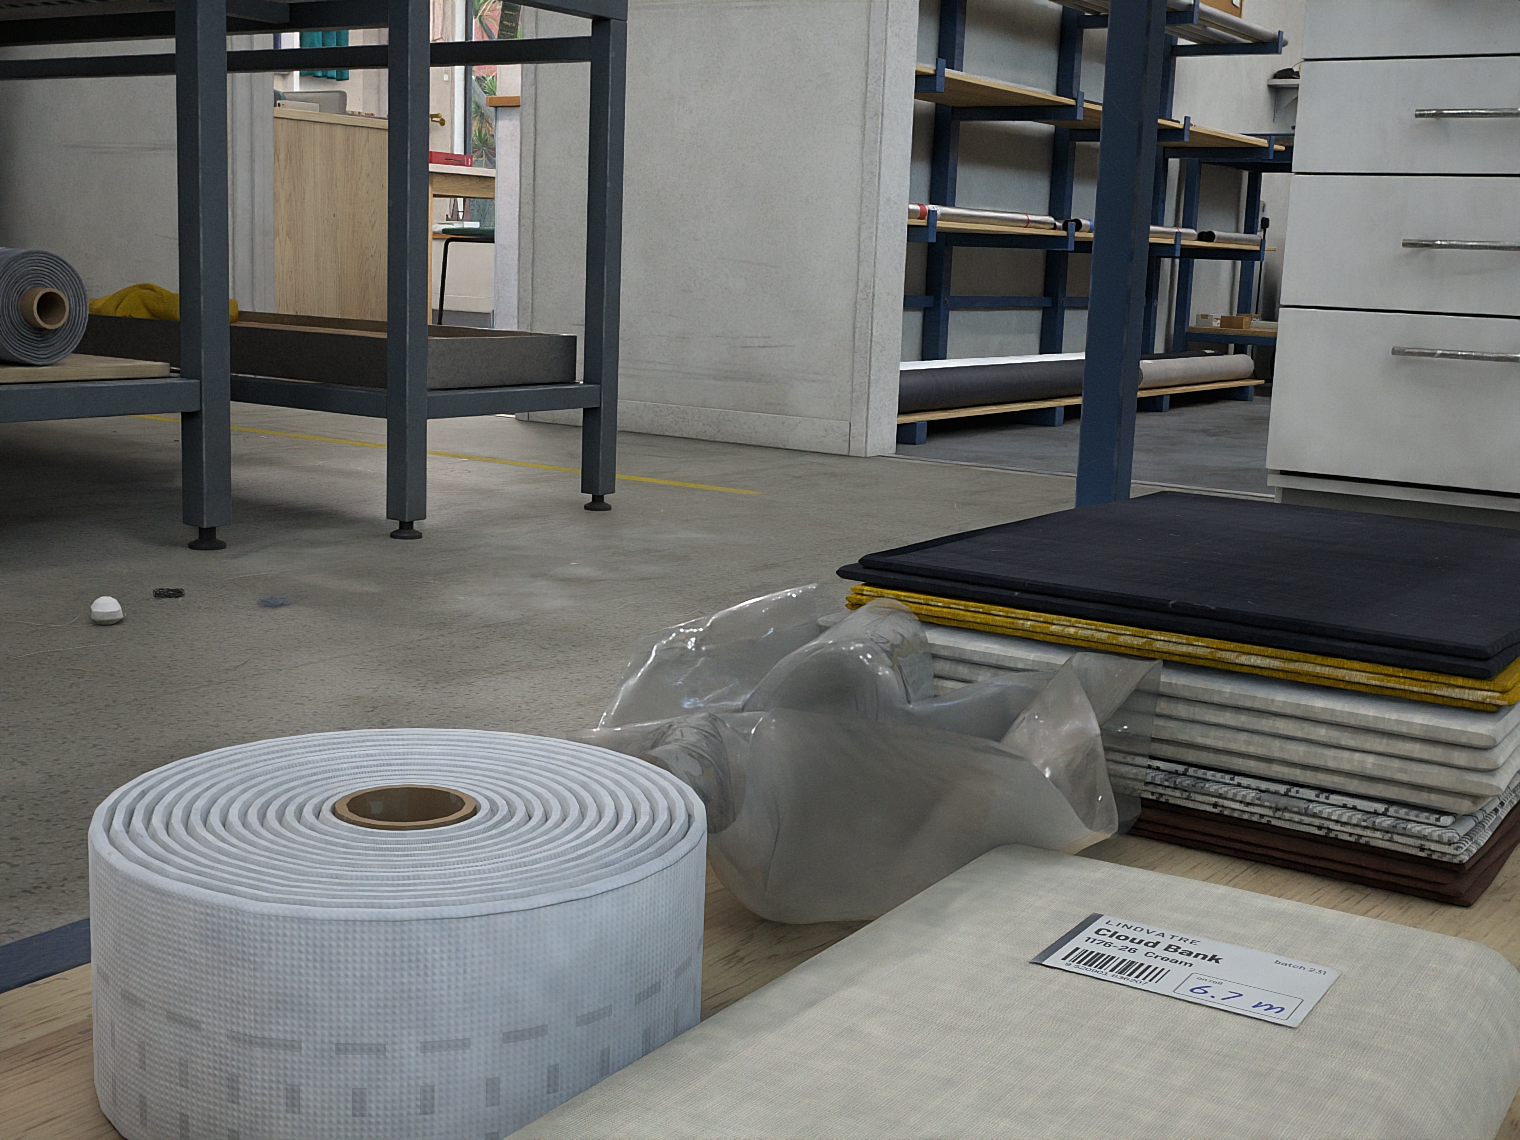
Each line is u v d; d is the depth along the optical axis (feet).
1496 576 2.798
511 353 8.823
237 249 15.546
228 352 7.636
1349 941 1.654
